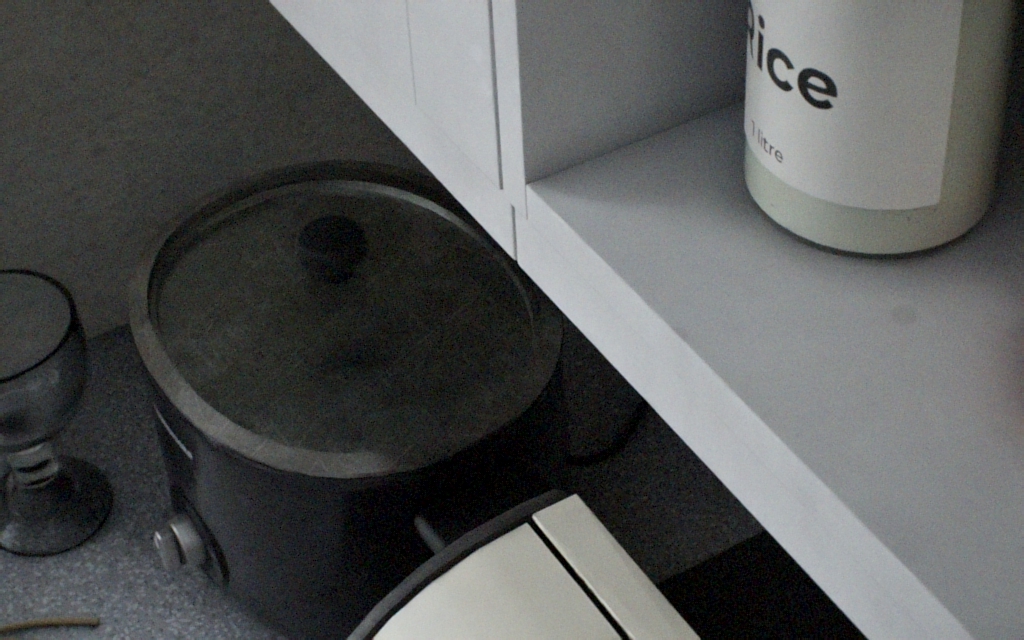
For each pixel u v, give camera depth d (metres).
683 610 1.144
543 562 0.966
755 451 0.607
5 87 1.201
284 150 1.358
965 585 0.540
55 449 1.278
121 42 1.229
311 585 1.068
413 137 0.791
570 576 0.958
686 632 0.922
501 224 0.739
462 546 0.977
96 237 1.314
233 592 1.133
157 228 1.339
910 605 0.551
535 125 0.678
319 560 1.049
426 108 0.753
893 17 0.577
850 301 0.636
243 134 1.330
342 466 0.997
